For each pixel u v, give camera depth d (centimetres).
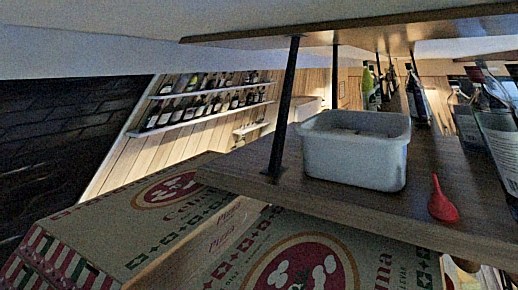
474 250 23.4
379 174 33.4
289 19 52.3
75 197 107.8
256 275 23.3
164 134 150.2
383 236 28.3
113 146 123.3
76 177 109.5
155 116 136.1
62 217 33.2
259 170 40.2
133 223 31.6
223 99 201.6
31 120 101.1
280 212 33.3
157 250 26.8
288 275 23.2
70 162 108.9
